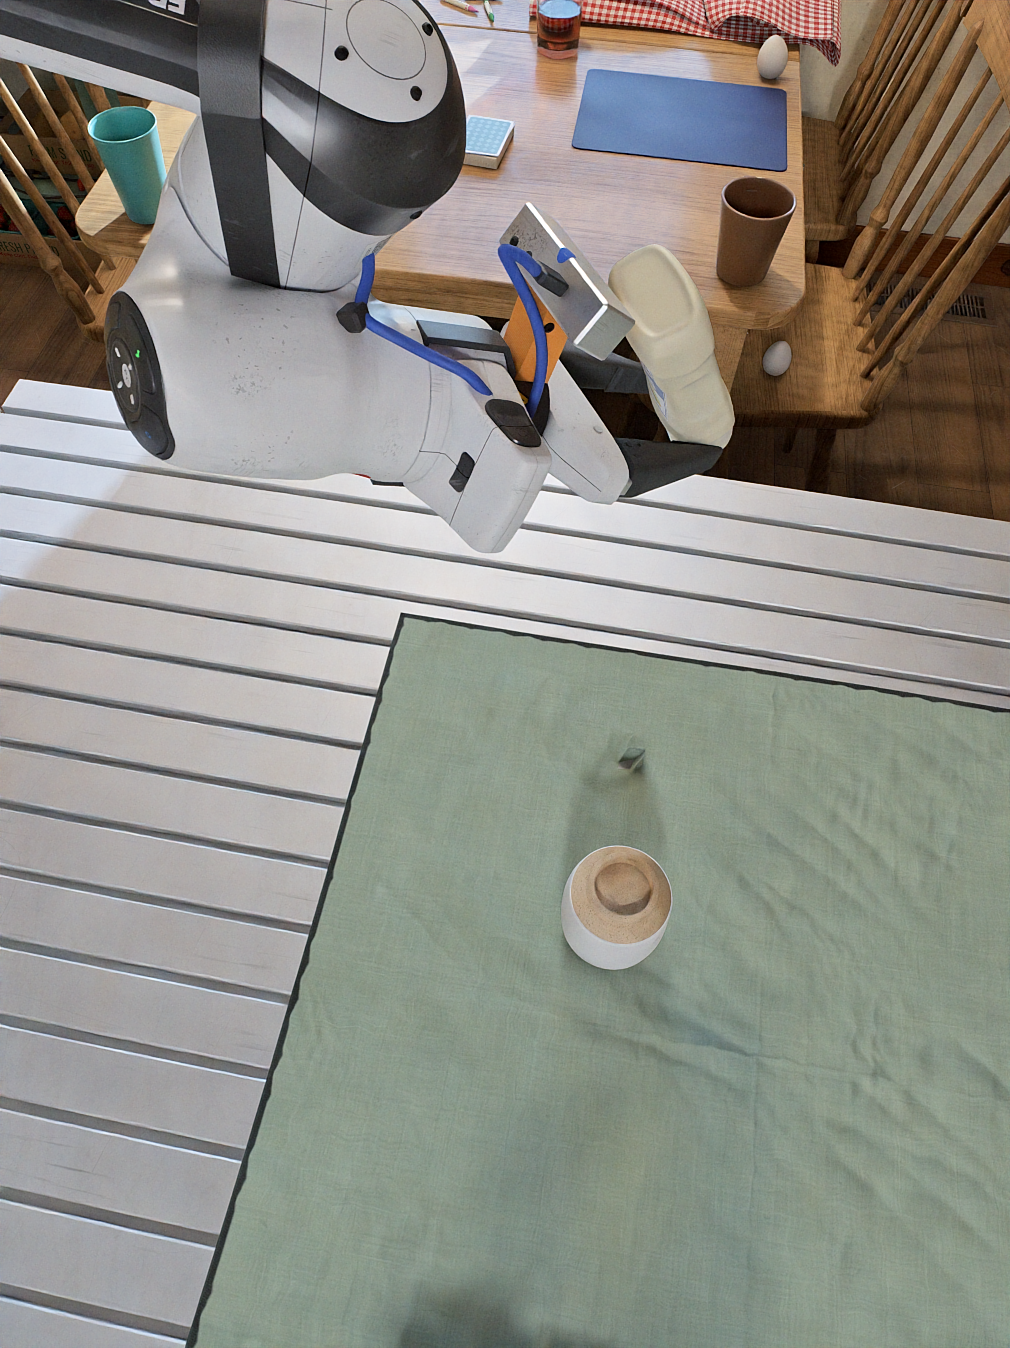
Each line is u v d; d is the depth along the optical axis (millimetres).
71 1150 642
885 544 936
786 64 1326
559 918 734
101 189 1172
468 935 725
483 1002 700
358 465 457
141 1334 588
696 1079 675
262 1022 689
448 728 818
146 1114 655
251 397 397
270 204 376
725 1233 624
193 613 890
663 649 866
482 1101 664
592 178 1204
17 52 314
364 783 789
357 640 878
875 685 851
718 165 1227
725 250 1064
